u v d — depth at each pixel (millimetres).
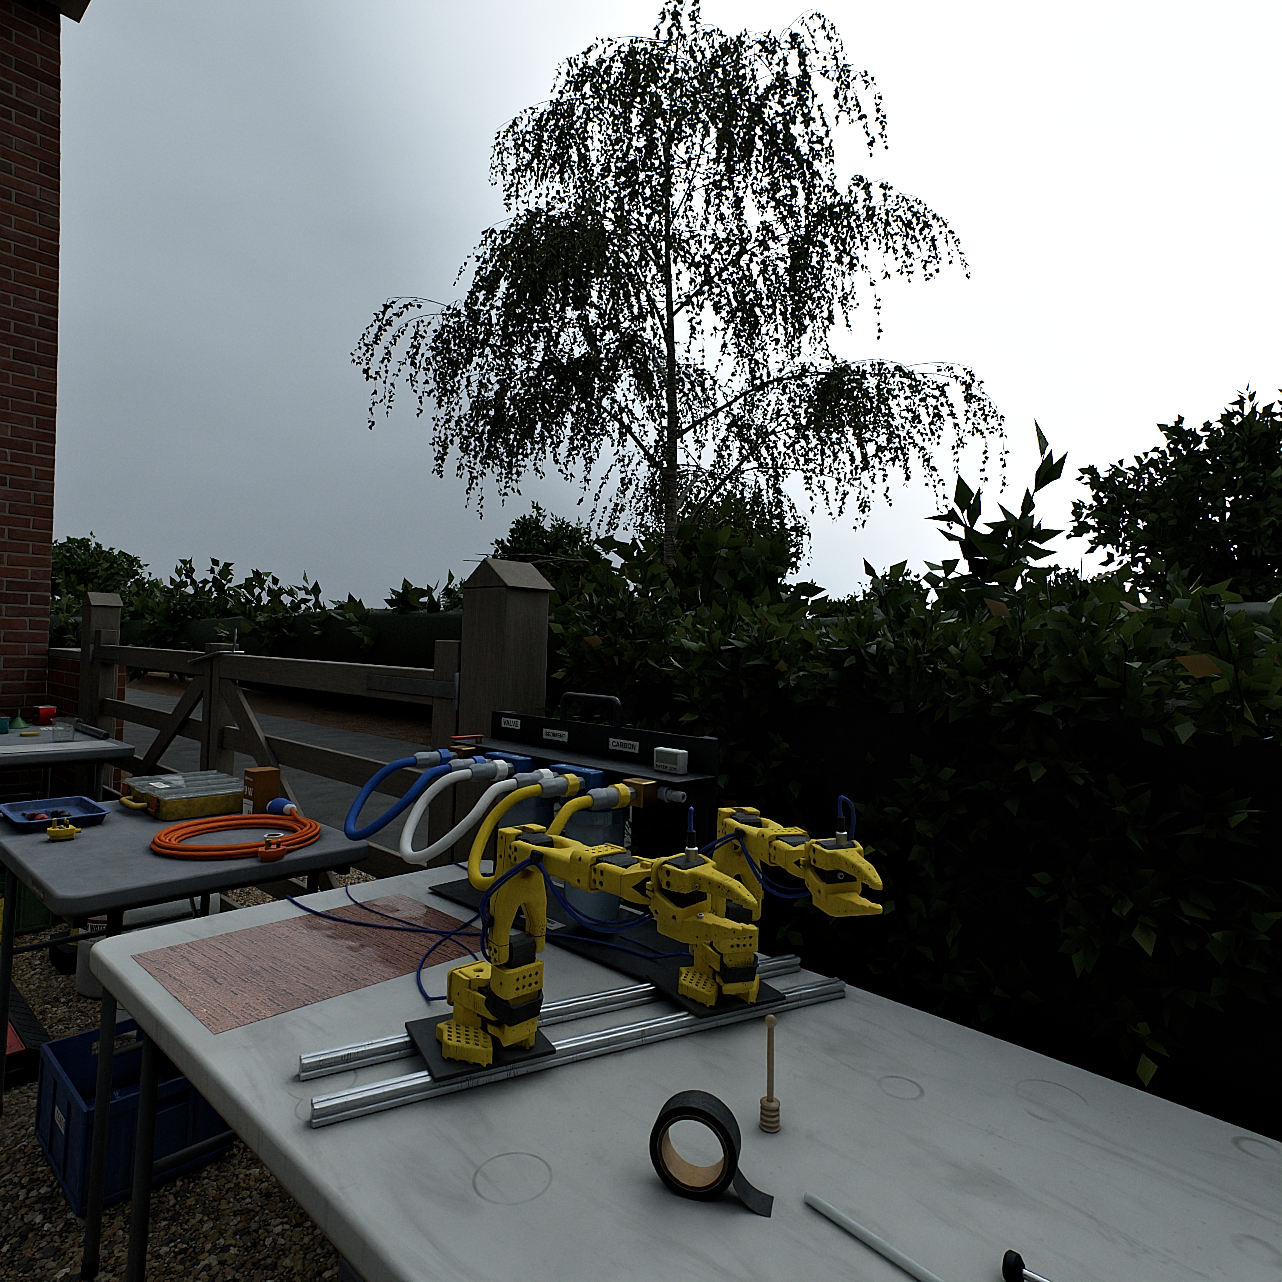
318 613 13792
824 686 1506
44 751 3215
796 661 1599
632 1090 886
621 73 10565
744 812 1039
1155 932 1082
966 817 1324
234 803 2185
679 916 693
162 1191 1826
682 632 1638
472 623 1957
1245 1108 1076
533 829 894
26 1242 1687
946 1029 1057
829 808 1496
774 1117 820
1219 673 969
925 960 1345
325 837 1949
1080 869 1111
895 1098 891
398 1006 1070
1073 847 1184
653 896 708
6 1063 2246
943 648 1251
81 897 1496
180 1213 1766
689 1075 920
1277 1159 822
